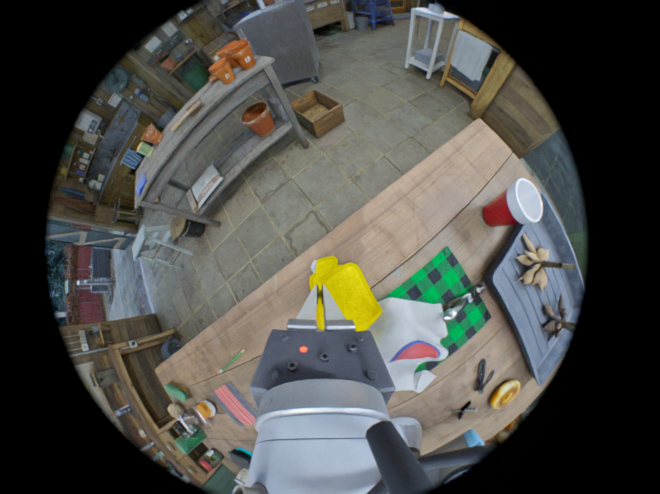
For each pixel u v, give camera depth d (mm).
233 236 1376
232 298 1312
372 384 66
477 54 424
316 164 1255
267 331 354
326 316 143
